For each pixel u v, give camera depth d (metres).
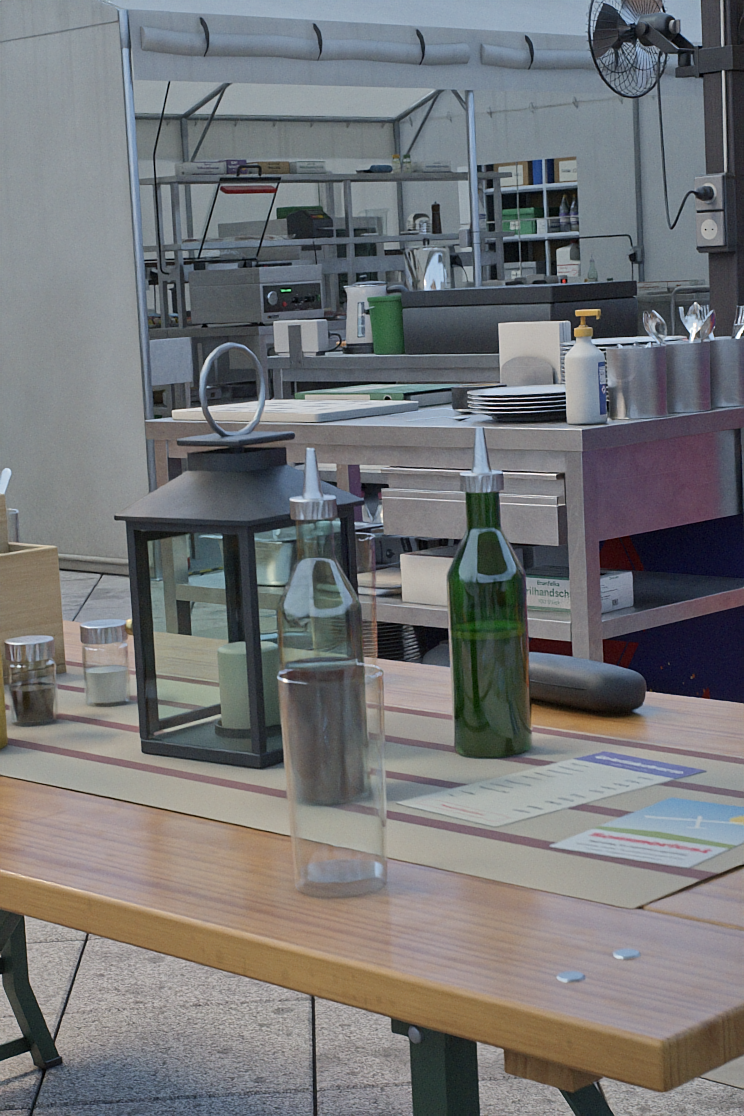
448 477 4.200
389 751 1.766
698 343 4.168
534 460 4.026
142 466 8.528
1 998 3.642
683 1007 1.139
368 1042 3.348
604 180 14.038
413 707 1.944
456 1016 1.189
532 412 4.101
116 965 3.787
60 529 8.933
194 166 10.660
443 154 14.958
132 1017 3.514
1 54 8.810
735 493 4.361
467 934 1.281
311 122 14.643
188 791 1.662
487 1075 3.188
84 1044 3.401
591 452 3.962
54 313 8.767
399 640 4.879
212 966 1.329
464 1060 1.299
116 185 8.419
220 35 8.590
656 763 1.671
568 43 10.076
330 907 1.349
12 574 2.139
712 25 5.588
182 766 1.748
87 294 8.616
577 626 4.000
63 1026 3.488
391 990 1.222
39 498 8.997
